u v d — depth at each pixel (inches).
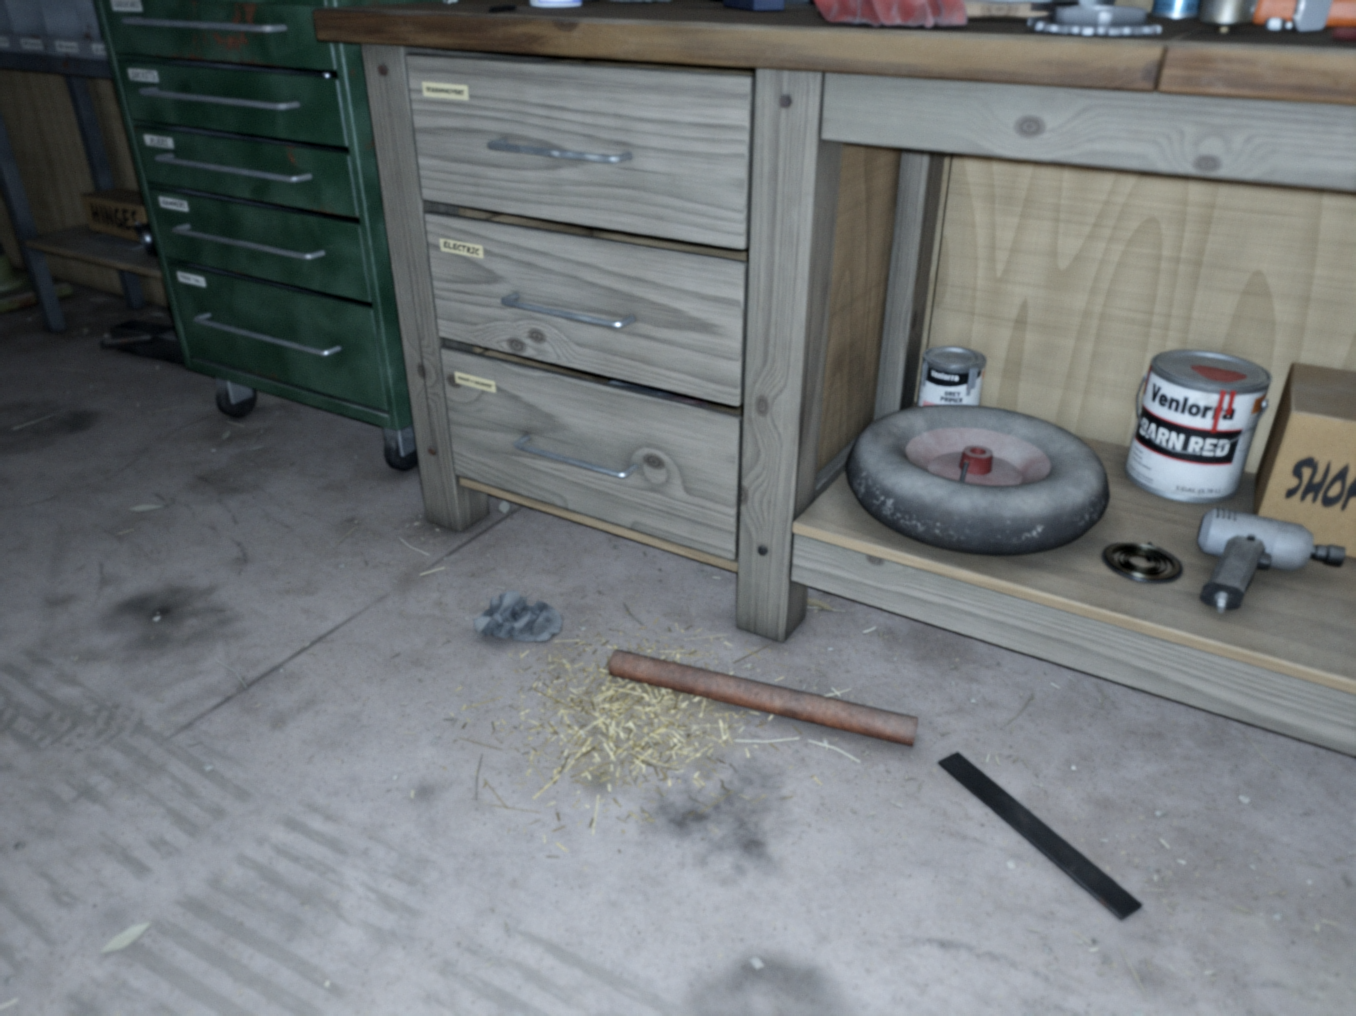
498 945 44.40
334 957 43.84
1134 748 55.54
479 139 59.30
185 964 43.51
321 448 88.59
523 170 58.60
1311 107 38.61
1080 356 69.21
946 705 58.66
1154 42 39.38
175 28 73.50
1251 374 60.38
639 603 67.72
